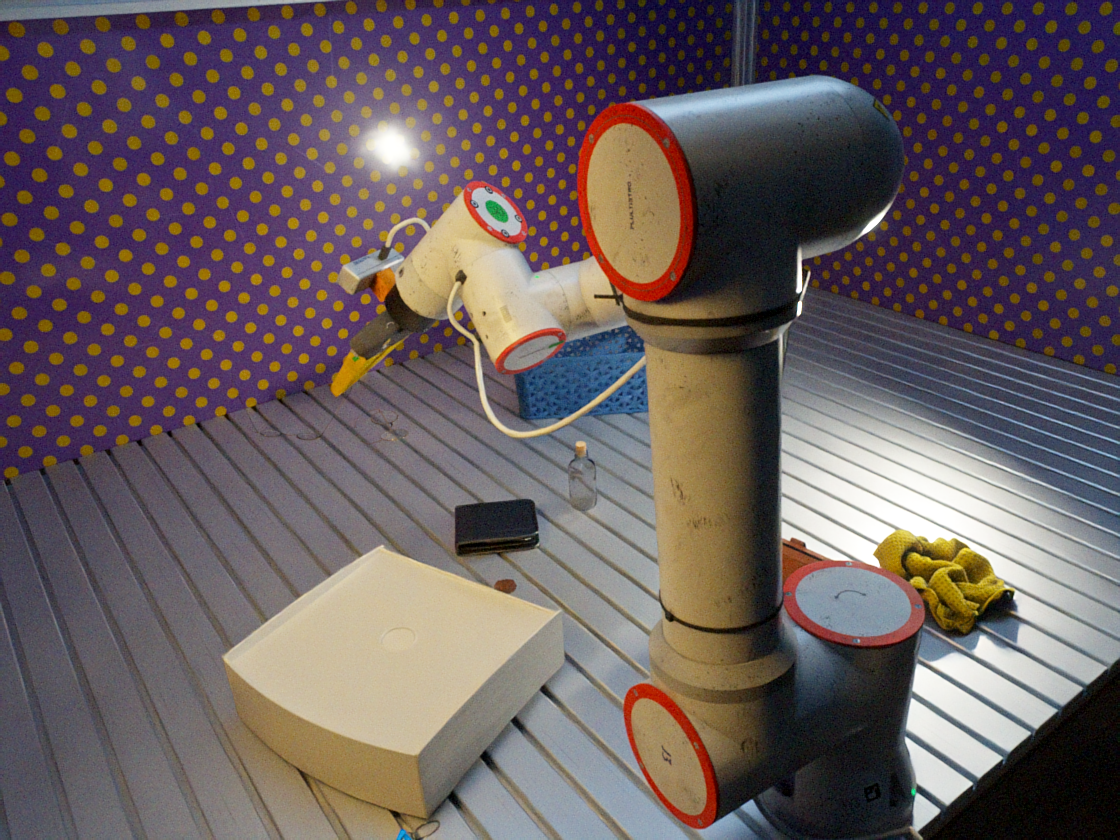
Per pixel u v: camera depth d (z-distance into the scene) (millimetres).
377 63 1599
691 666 668
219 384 1629
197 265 1536
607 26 1852
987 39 1641
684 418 593
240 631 1107
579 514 1305
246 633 1103
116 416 1543
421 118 1682
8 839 870
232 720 976
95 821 868
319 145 1588
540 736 936
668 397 596
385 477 1424
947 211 1804
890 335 1848
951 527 1236
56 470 1492
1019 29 1592
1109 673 1000
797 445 1458
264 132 1526
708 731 670
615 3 1845
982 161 1716
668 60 1973
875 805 798
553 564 1200
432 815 855
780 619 676
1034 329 1733
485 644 954
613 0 1839
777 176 527
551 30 1779
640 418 1569
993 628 1053
